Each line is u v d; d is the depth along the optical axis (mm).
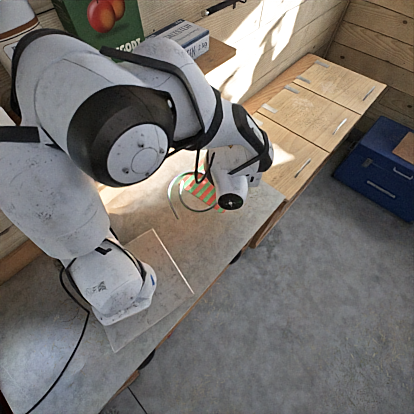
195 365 1349
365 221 1819
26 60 217
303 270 1627
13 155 214
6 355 672
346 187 1983
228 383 1306
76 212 274
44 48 212
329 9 1443
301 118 1258
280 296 1540
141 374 1328
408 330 1436
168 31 580
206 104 311
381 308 1500
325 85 1410
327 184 1999
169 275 770
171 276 769
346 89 1390
